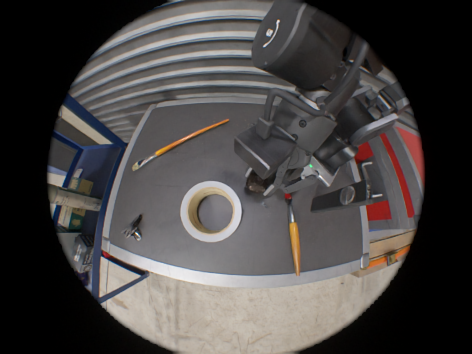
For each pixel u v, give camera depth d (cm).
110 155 44.2
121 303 51.9
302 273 18.8
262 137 9.8
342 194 15.2
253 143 9.7
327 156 24.0
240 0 19.3
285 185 19.0
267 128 8.6
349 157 19.8
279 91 6.0
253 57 7.8
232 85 53.4
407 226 14.3
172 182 26.0
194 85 53.7
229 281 18.8
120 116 70.2
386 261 49.5
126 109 65.0
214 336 48.5
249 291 63.0
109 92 48.2
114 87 46.8
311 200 24.4
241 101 35.2
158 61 38.9
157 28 25.0
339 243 20.6
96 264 25.5
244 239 21.9
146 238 21.4
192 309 56.8
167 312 54.2
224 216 23.5
